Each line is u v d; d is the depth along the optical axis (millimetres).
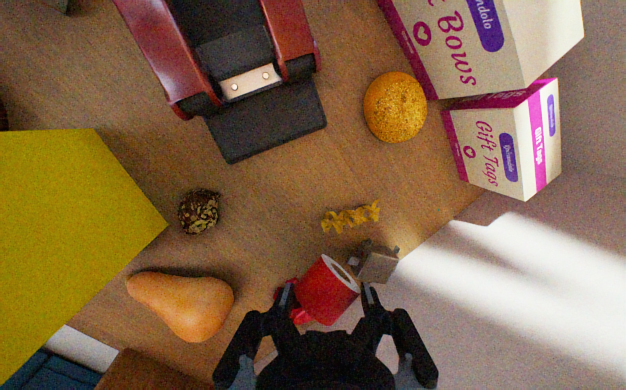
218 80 151
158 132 179
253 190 218
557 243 199
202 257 227
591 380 124
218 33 156
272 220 234
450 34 150
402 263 301
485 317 191
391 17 186
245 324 146
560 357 141
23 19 130
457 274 240
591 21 155
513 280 200
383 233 279
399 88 187
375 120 202
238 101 176
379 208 252
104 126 166
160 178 191
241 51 147
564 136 233
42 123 153
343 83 205
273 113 186
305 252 258
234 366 113
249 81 159
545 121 172
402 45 202
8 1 124
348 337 129
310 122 196
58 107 153
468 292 218
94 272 120
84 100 156
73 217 121
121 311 224
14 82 139
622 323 133
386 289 283
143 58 158
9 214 92
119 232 149
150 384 236
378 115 197
